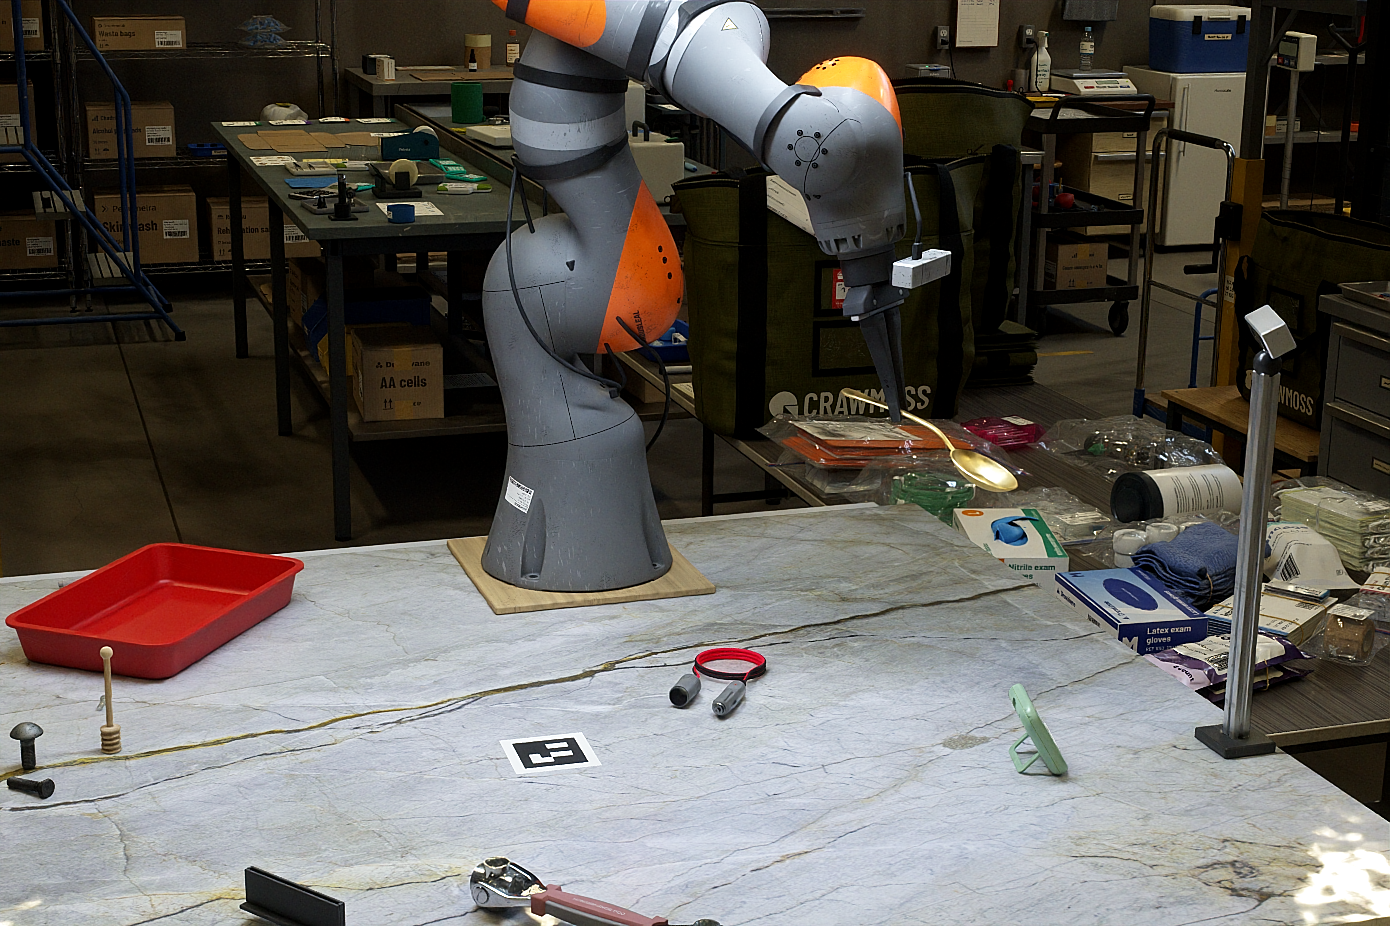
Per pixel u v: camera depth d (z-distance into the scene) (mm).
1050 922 1820
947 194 3970
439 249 5634
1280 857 1946
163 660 2316
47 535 5776
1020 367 4440
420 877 1886
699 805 2038
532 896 1793
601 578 2599
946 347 4020
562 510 2595
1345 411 5022
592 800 2046
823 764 2135
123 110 8547
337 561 2734
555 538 2597
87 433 6805
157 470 6405
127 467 6431
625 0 2290
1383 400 4935
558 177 2468
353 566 2715
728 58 2257
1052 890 1877
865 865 1920
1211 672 2719
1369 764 4403
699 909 1835
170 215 8700
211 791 2054
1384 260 5243
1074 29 10391
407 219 5573
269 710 2252
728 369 3916
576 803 2039
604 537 2603
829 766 2130
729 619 2542
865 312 2276
